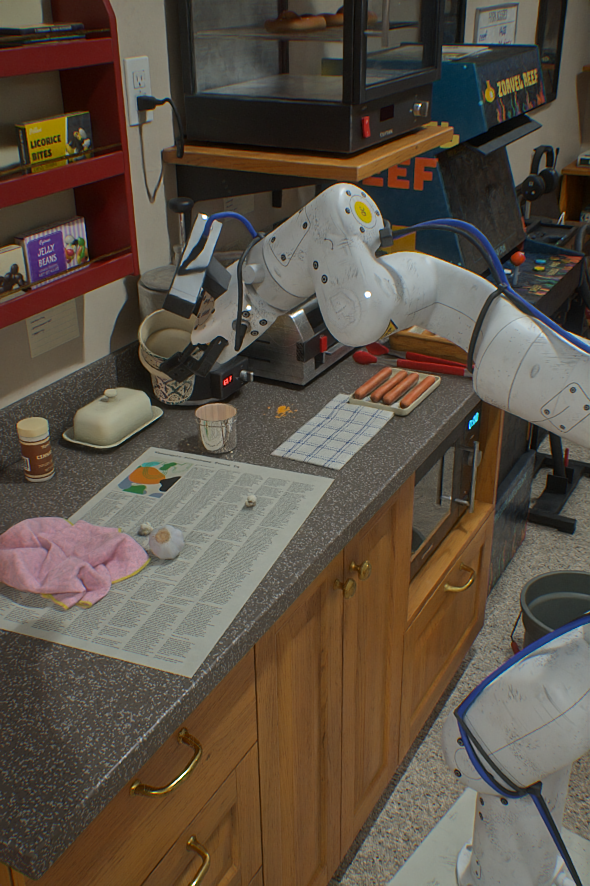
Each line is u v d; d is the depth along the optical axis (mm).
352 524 1492
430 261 949
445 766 2244
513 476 2820
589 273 2952
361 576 1575
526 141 3957
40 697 1141
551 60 3979
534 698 858
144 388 1959
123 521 1492
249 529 1465
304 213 913
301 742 1572
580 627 908
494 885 1089
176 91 1880
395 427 1778
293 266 930
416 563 2050
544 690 852
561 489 3280
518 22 3550
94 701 1133
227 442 1686
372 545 1673
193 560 1392
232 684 1302
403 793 2174
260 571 1364
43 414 1710
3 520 1503
